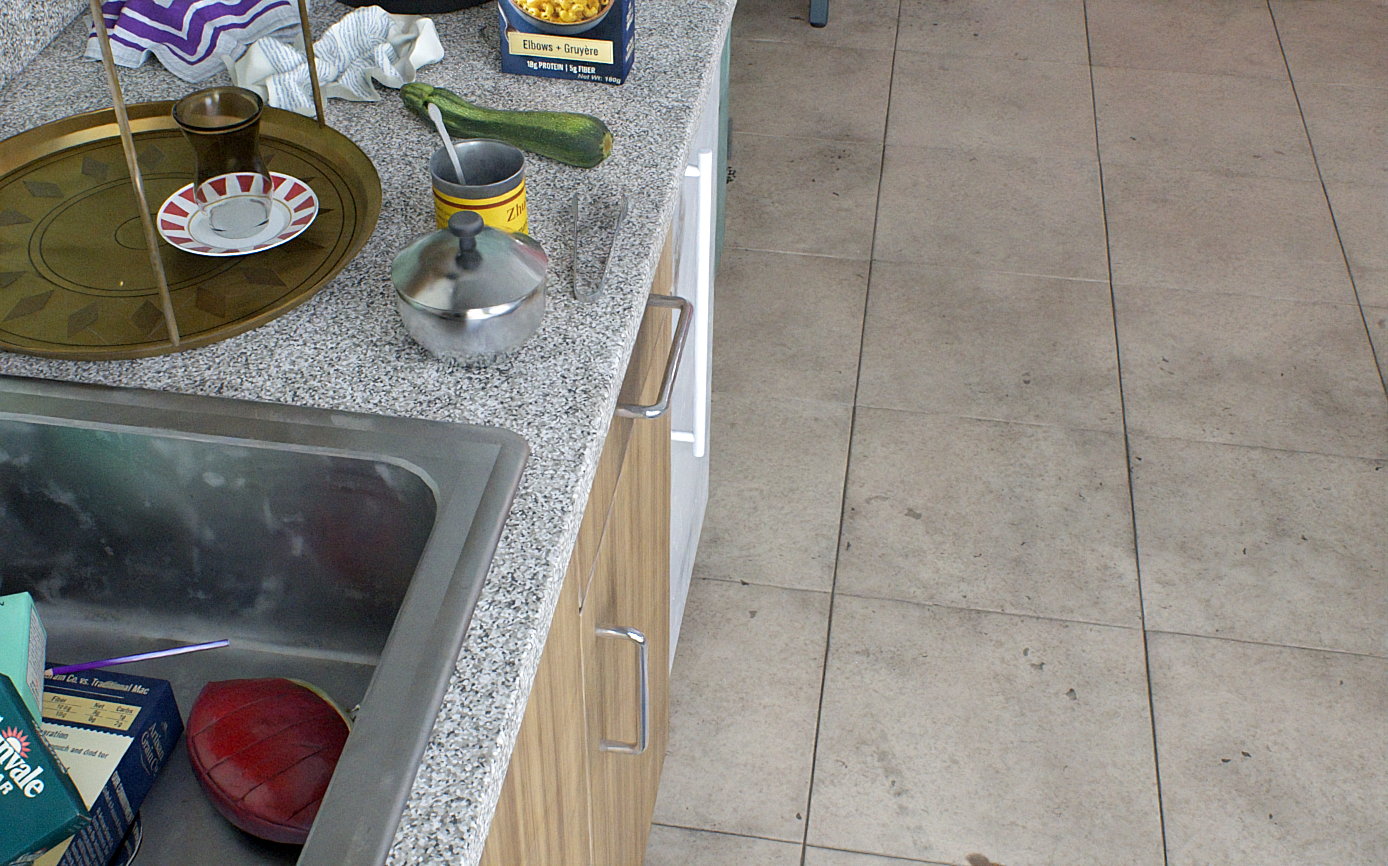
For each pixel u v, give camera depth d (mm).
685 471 1845
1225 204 2852
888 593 2093
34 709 907
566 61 1292
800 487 2255
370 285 1074
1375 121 3093
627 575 1307
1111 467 2293
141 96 1280
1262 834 1802
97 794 885
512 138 1196
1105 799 1838
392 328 1036
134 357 1005
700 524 2096
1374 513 2220
